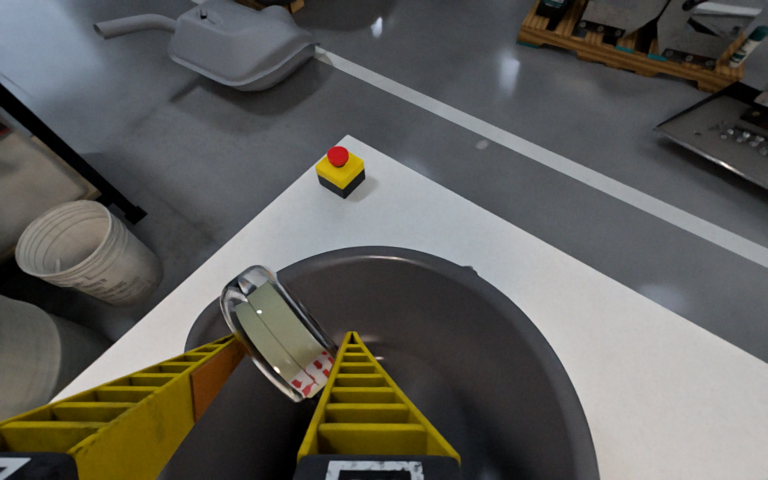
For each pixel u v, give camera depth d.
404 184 0.702
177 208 1.691
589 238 1.552
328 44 2.341
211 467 0.313
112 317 1.424
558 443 0.283
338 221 0.662
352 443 0.080
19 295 1.483
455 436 0.475
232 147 1.886
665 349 0.531
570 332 0.547
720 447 0.466
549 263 0.607
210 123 1.985
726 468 0.455
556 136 1.867
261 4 2.456
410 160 1.808
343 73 2.181
